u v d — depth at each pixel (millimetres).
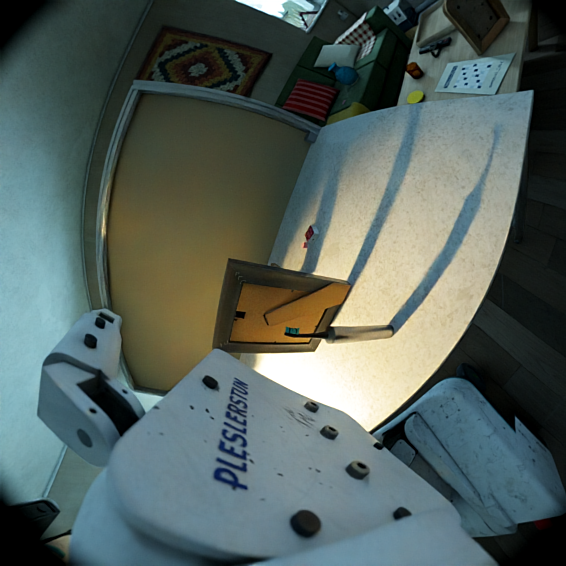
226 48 831
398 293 289
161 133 455
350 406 316
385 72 737
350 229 421
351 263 403
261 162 655
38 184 401
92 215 1119
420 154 257
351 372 341
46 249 611
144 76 698
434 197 238
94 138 781
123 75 603
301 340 425
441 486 232
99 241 491
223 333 341
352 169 435
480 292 163
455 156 192
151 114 395
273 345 398
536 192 293
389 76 774
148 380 901
